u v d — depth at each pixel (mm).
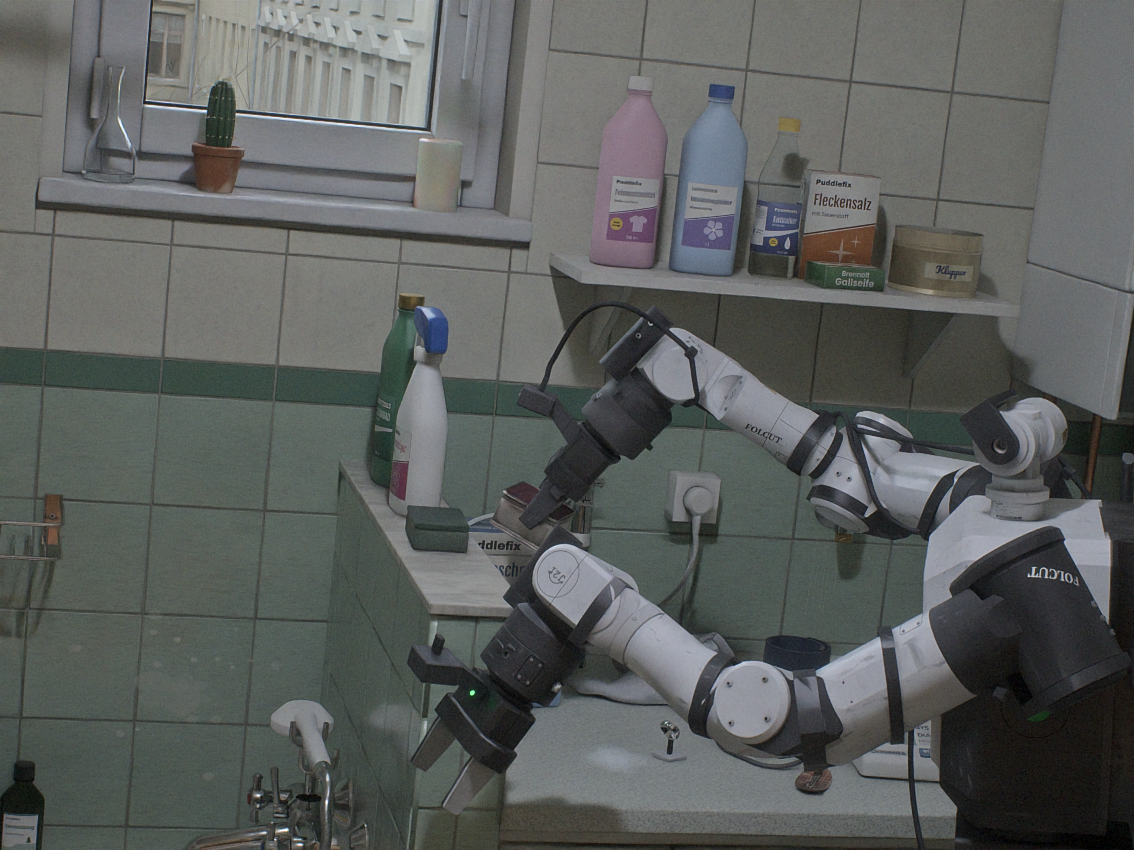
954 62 3219
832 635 3346
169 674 3130
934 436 3322
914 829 2688
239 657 3148
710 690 2190
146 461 3067
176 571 3105
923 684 2078
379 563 2775
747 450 3260
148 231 3009
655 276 2981
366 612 2859
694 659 2216
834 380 3270
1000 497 2263
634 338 2698
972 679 2070
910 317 3276
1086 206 3123
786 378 3253
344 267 3077
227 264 3041
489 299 3131
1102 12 3113
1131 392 3048
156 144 3069
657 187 3026
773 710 2120
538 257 3136
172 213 3019
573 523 3148
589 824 2592
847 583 3336
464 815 2483
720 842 2713
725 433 3248
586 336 3173
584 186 3131
